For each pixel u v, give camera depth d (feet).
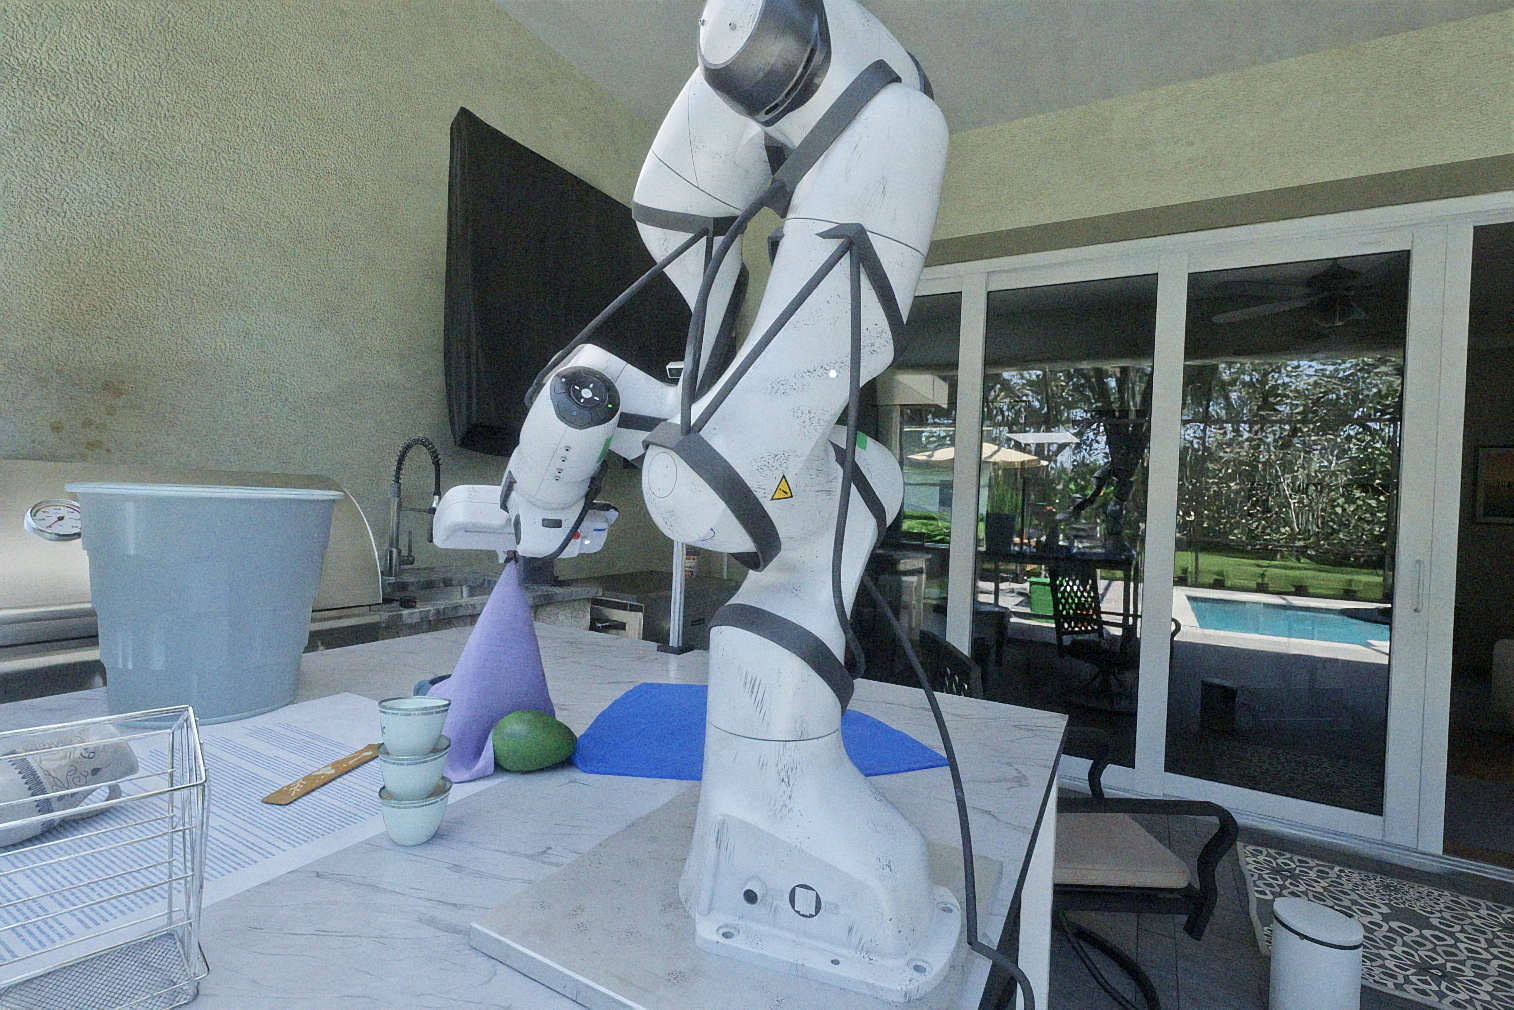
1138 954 6.387
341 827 2.194
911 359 28.024
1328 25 8.432
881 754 3.013
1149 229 9.778
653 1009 1.402
